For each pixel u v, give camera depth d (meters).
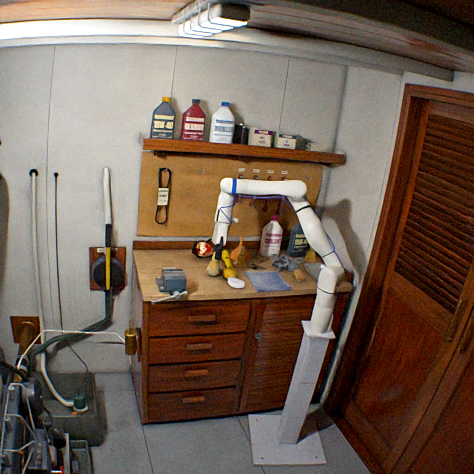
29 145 1.943
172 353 2.014
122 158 2.129
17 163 1.953
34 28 1.032
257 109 2.259
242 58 2.128
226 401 2.250
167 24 1.156
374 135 2.108
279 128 2.339
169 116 2.008
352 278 2.301
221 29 0.831
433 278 1.814
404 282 1.992
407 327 1.961
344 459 2.071
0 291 2.152
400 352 1.996
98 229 2.222
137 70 1.987
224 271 2.095
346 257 2.364
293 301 2.141
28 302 2.232
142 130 2.110
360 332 2.246
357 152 2.261
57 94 1.901
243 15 0.719
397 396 1.979
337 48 1.346
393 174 1.957
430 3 0.557
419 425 1.775
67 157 2.033
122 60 1.944
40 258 2.169
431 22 0.612
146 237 2.327
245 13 0.719
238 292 2.004
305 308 2.179
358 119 2.240
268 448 2.116
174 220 2.328
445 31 0.626
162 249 2.363
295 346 2.262
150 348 1.965
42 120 1.921
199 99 2.055
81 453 1.841
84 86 1.931
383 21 0.587
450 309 1.705
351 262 2.315
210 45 1.547
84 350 2.457
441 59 1.262
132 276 2.338
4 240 2.065
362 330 2.245
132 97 2.031
